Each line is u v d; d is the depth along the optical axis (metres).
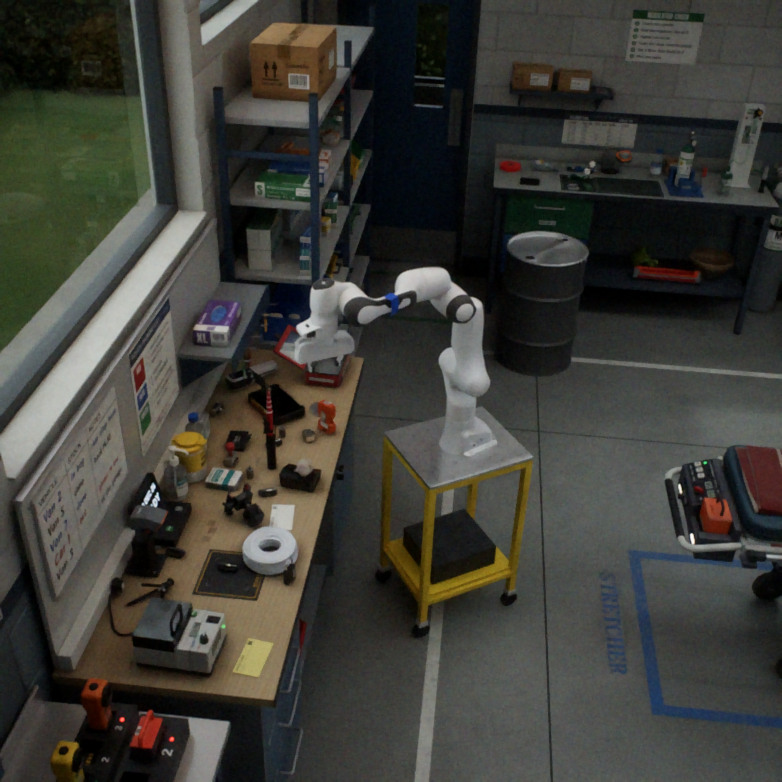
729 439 5.103
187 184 3.629
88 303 2.930
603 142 6.066
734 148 5.765
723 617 3.994
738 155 5.758
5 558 2.288
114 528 2.907
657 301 6.462
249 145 4.321
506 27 5.756
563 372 5.632
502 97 5.987
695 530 3.478
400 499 4.581
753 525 3.315
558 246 5.441
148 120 3.455
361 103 5.028
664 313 6.316
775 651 3.845
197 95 3.483
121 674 2.577
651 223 6.333
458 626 3.901
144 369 3.042
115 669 2.591
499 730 3.477
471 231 6.502
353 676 3.665
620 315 6.270
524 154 6.139
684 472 3.701
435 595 3.767
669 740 3.466
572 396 5.412
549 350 5.496
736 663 3.785
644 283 6.081
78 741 2.340
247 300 3.747
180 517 3.080
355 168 4.983
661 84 5.841
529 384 5.505
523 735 3.463
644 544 4.366
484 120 6.080
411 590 3.800
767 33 5.618
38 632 2.510
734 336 6.079
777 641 3.891
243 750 2.688
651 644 3.853
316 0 5.522
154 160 3.537
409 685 3.637
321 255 4.195
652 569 4.227
